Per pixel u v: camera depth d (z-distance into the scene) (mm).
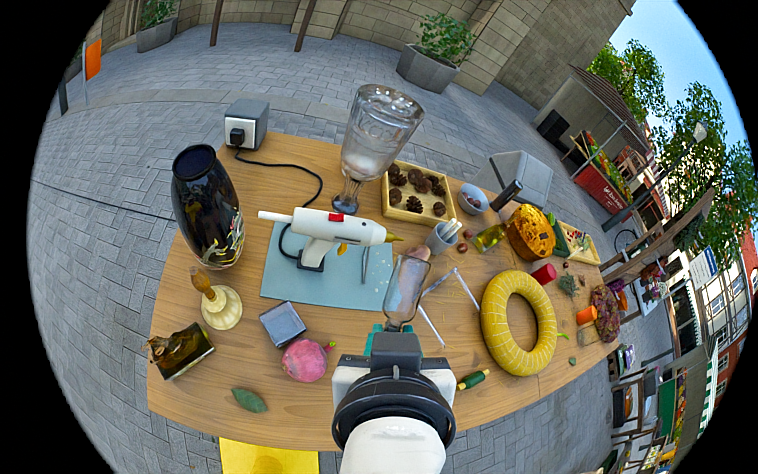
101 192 728
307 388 330
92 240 590
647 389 1151
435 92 3624
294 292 410
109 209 752
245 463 556
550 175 1335
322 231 341
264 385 301
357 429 90
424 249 531
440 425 105
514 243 729
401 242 572
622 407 1408
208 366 272
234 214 287
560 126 5371
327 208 540
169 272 311
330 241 372
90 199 634
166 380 212
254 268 401
